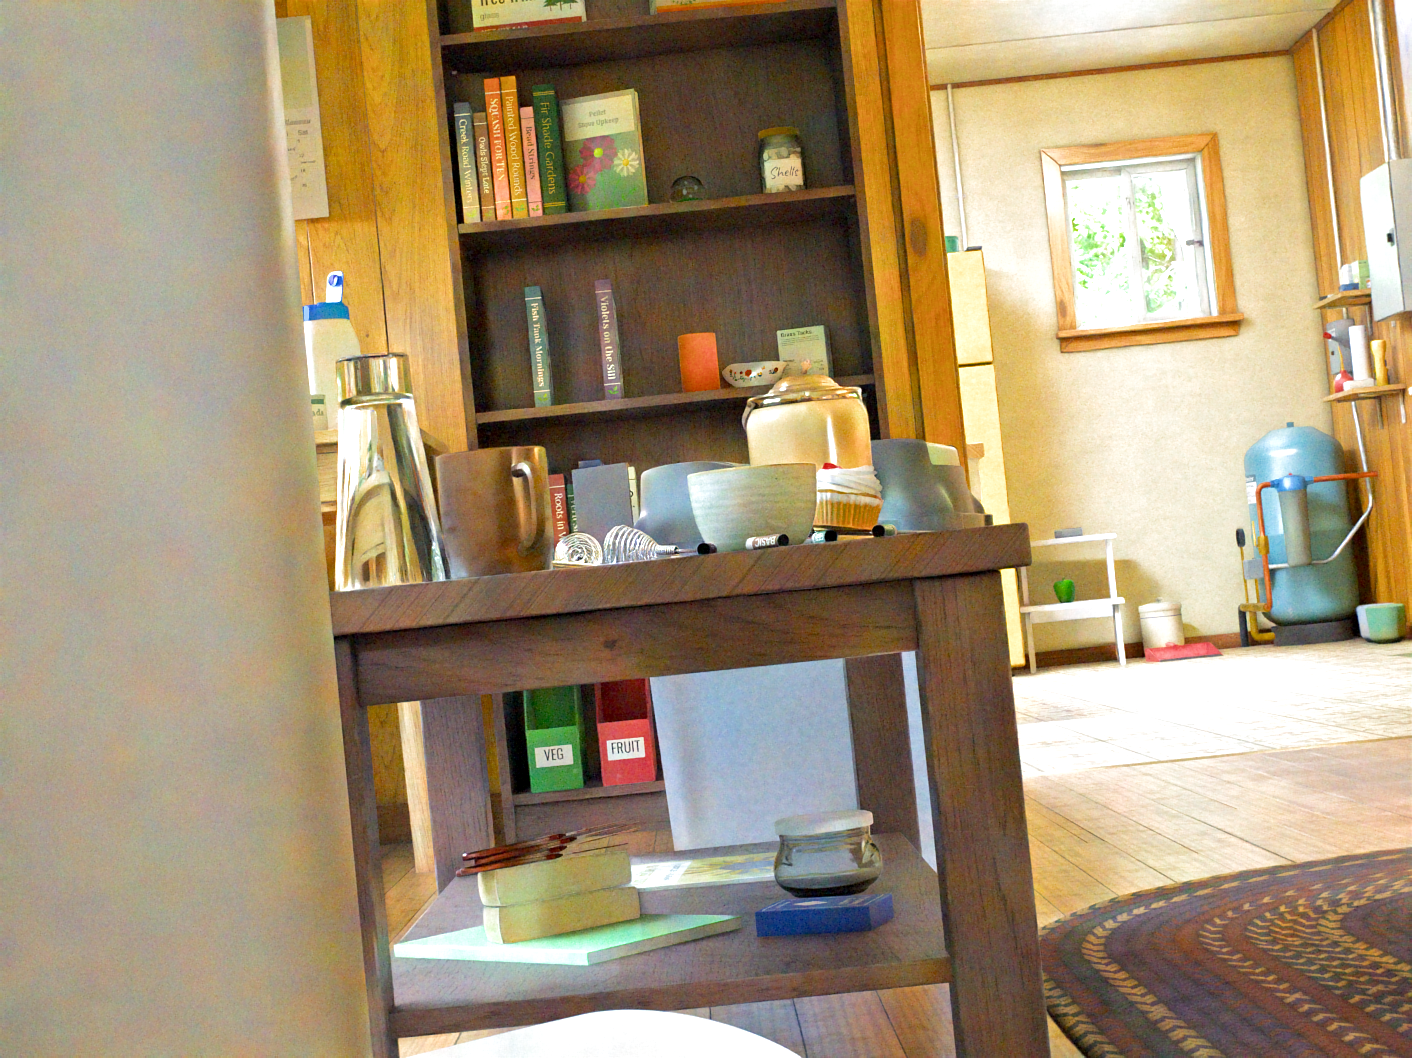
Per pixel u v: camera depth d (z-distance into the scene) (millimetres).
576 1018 1235
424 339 4746
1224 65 9994
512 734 4576
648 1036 1232
